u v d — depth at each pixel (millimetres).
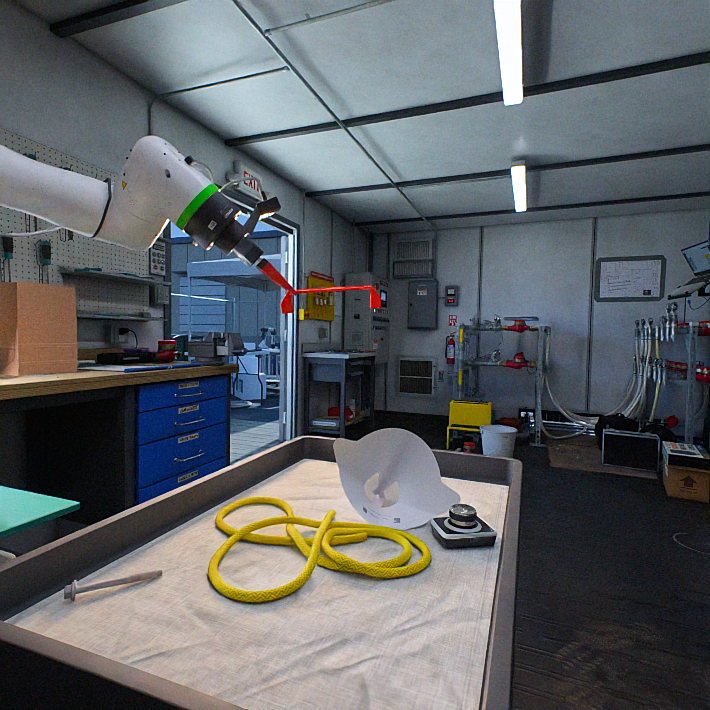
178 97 2657
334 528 576
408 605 448
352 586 479
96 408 1895
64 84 2138
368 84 2472
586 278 5133
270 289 10108
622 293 5009
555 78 2401
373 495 729
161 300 2625
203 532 602
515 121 2868
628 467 3710
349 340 5240
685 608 1819
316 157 3486
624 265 4995
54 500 773
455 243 5655
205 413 2187
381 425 5271
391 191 4266
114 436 1862
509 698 284
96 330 2314
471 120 2860
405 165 3615
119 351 2421
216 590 468
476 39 2097
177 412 2014
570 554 2227
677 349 4842
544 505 2861
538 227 5300
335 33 2069
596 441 4670
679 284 4819
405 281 5905
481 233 5536
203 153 3013
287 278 4333
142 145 752
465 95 2570
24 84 1978
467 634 407
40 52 2039
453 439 4626
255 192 3492
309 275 4482
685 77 2398
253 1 1889
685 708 1336
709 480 2986
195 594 461
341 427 4249
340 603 449
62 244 2140
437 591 473
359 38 2100
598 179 3890
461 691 343
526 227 5348
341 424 4248
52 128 2089
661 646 1592
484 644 395
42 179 740
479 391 5599
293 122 2925
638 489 3219
